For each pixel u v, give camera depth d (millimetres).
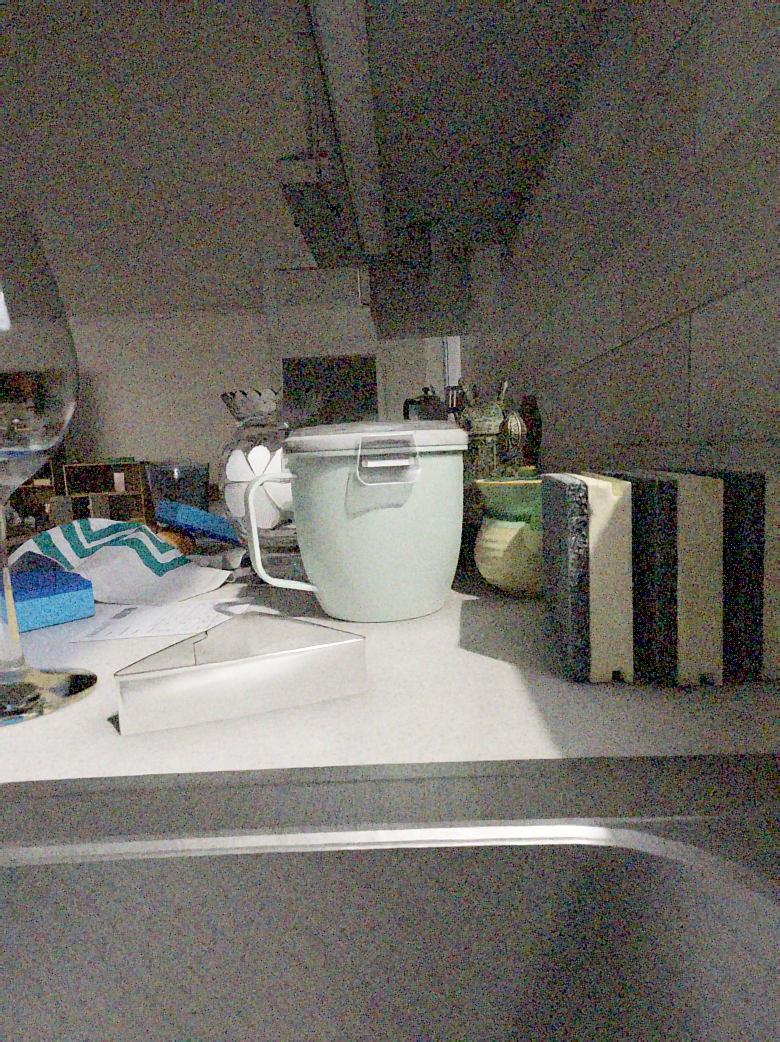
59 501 5240
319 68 719
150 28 2321
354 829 174
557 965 171
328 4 579
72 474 6571
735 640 275
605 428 692
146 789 201
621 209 618
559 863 170
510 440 487
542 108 825
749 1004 152
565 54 719
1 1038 176
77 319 6492
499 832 172
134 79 2609
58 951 175
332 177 1341
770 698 253
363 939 172
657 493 260
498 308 1415
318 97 774
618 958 169
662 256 527
